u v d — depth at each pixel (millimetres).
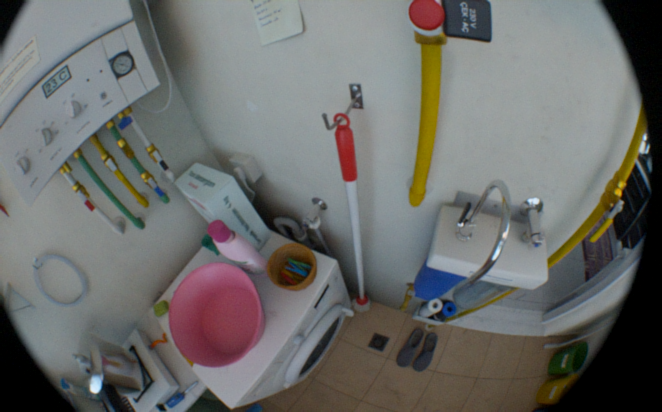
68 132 174
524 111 159
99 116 228
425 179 266
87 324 273
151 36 423
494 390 326
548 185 178
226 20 301
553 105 121
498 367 449
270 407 641
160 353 404
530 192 209
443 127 253
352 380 749
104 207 421
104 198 420
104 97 225
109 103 239
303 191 588
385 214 462
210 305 525
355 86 285
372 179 407
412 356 744
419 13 90
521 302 694
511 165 214
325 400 665
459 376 545
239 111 485
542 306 560
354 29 224
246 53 342
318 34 254
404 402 542
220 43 351
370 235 564
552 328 347
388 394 619
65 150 174
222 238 443
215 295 553
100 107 225
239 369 359
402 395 586
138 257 537
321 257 608
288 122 422
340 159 307
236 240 463
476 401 333
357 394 666
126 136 462
